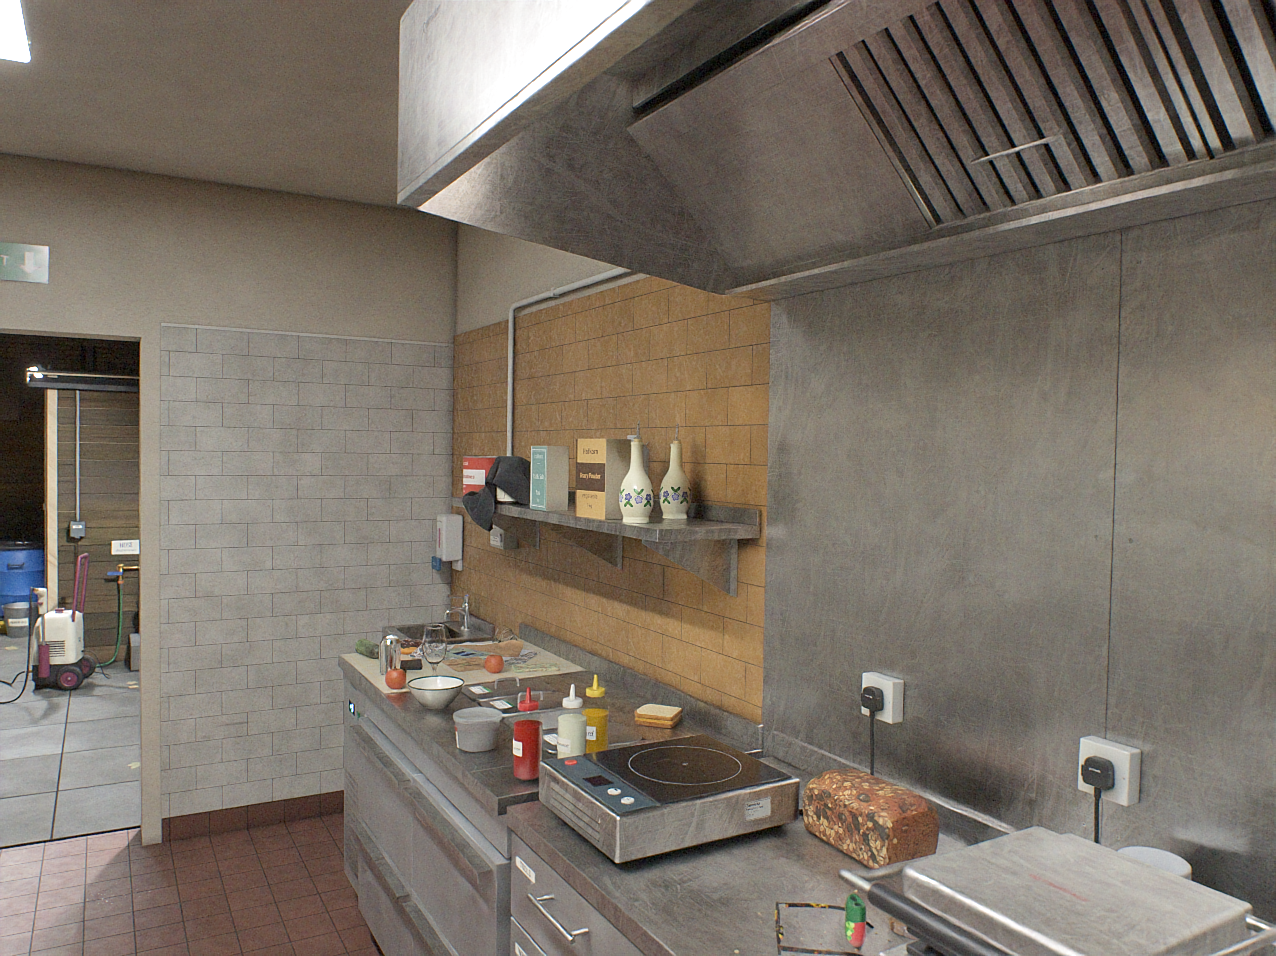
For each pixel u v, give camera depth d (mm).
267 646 3910
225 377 3792
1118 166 1356
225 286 3782
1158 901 1060
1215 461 1346
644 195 2060
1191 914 1029
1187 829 1378
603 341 3000
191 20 2307
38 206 3445
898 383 1890
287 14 2272
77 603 6668
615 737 2318
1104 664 1498
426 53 1631
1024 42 1315
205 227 3737
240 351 3818
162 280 3665
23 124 3074
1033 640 1614
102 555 6738
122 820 3930
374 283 4086
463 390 4155
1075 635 1543
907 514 1869
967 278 1738
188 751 3769
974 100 1425
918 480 1844
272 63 2568
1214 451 1347
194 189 3711
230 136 3184
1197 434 1369
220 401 3786
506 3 1307
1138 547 1448
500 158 1887
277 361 3892
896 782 1884
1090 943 966
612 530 2323
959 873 1130
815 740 2109
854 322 2000
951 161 1544
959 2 1325
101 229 3552
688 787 1729
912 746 1856
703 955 1330
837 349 2047
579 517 2484
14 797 4149
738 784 1749
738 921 1429
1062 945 965
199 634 3776
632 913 1449
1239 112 1181
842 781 1714
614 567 2935
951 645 1771
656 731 2406
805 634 2140
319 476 3994
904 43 1432
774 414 2239
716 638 2450
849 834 1662
